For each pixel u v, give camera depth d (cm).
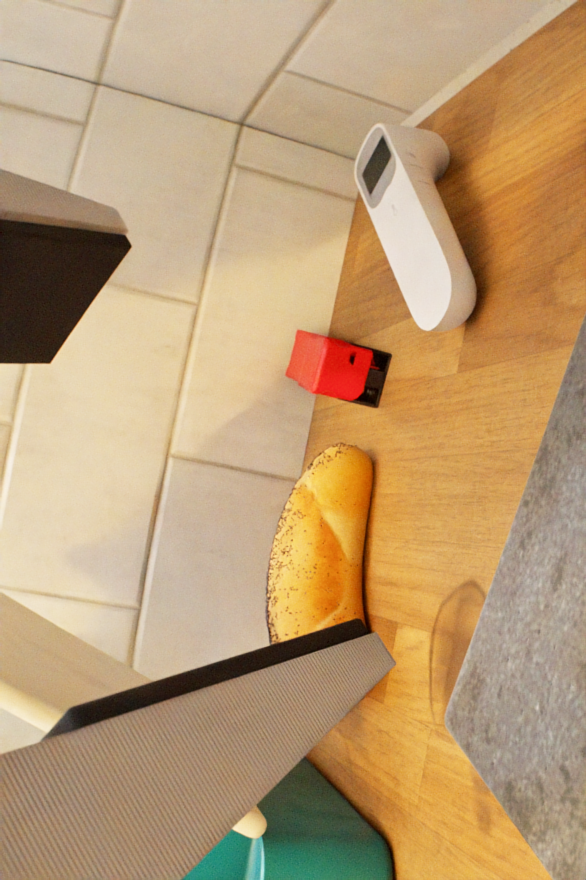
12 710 34.4
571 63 40.3
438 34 46.9
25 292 9.0
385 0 44.3
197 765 6.3
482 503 41.3
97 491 59.6
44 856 5.1
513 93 45.3
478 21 45.1
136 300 59.6
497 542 39.6
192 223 60.7
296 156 63.3
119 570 60.6
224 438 62.9
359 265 62.1
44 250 8.7
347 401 53.6
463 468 43.4
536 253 40.5
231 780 6.4
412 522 47.5
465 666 37.3
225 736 6.6
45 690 36.7
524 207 42.2
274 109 58.8
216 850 59.2
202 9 47.0
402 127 48.5
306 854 41.1
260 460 64.1
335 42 49.2
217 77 55.0
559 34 41.8
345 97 55.9
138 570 61.1
